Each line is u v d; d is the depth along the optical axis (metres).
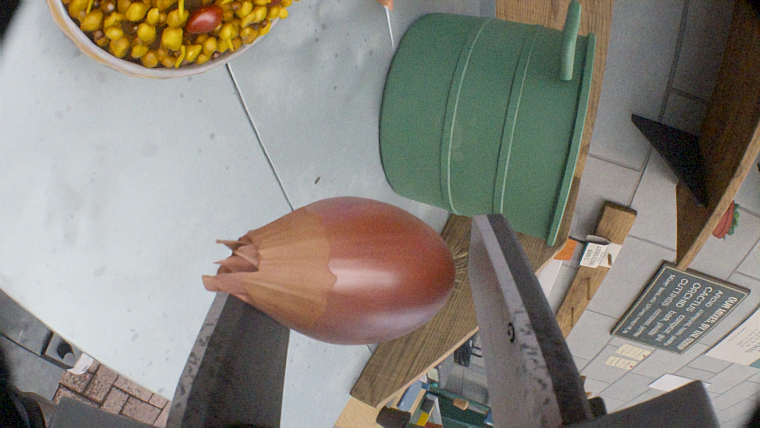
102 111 0.151
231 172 0.251
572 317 1.150
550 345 0.054
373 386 0.561
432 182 0.420
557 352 0.053
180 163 0.210
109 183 0.167
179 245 0.225
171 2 0.092
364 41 0.344
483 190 0.389
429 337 0.603
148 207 0.196
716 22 0.385
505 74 0.342
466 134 0.365
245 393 0.059
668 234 0.770
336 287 0.063
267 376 0.071
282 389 0.079
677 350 1.041
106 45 0.097
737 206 0.480
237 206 0.265
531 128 0.333
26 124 0.110
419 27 0.399
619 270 0.961
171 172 0.206
